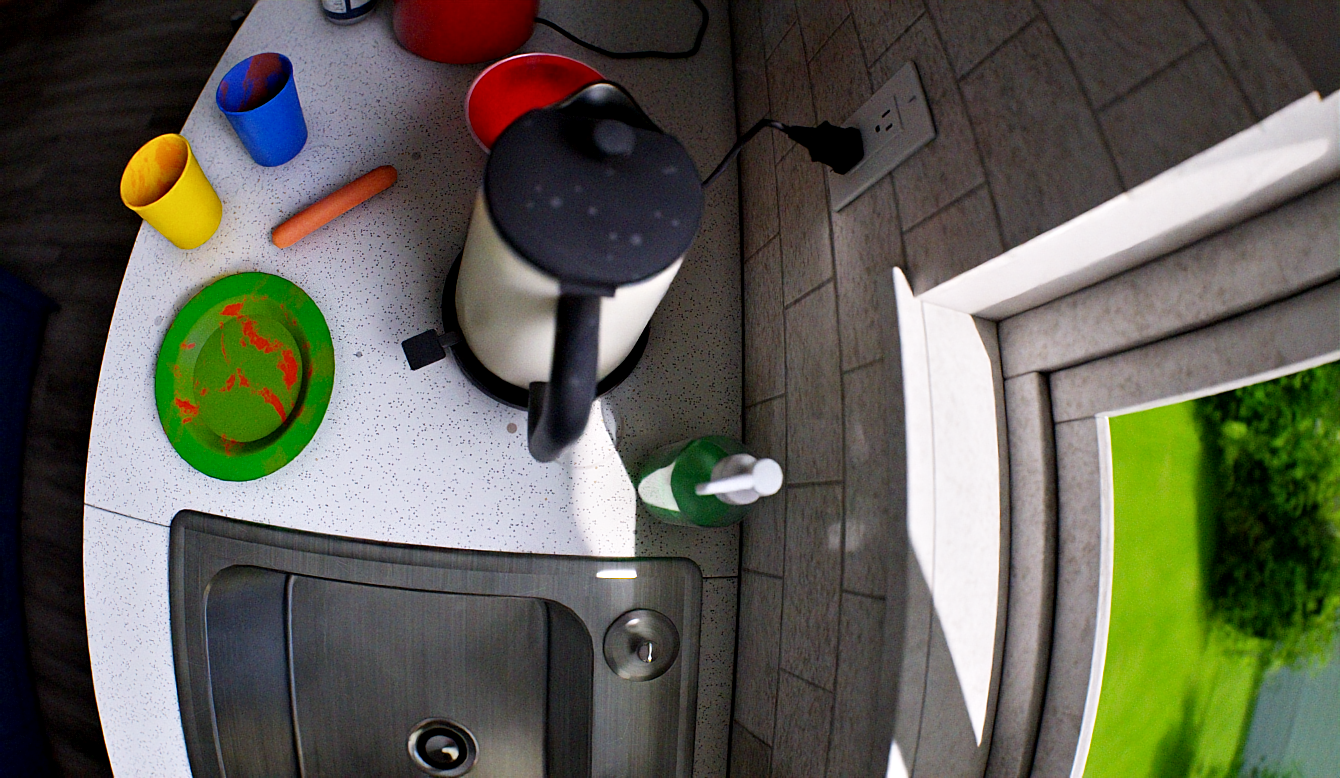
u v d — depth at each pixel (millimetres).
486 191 245
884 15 326
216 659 316
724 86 598
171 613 297
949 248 273
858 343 351
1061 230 202
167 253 357
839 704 305
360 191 415
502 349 354
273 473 363
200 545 323
